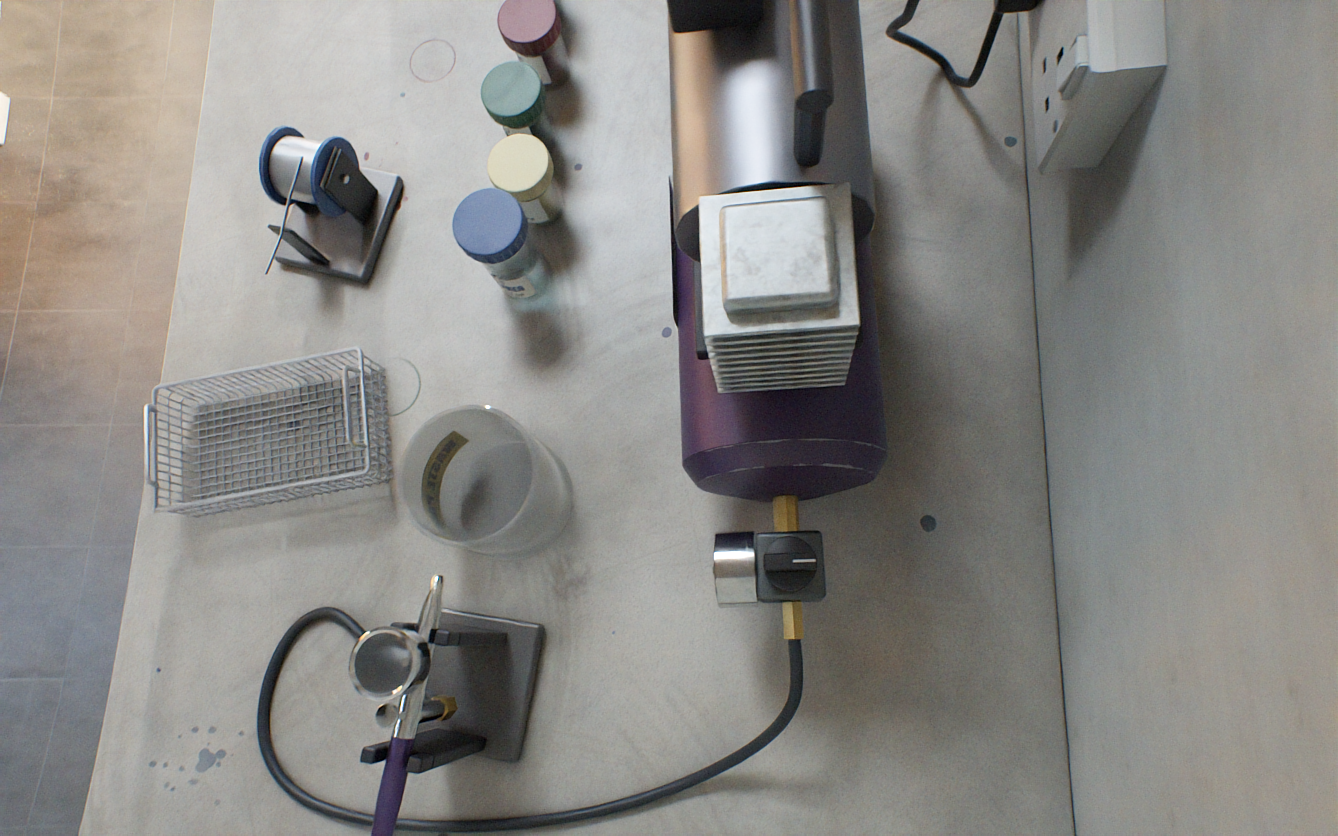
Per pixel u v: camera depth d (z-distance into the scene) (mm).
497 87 592
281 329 643
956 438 558
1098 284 460
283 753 575
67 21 1837
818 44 304
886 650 537
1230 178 329
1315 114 285
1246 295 317
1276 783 306
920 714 526
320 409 625
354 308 639
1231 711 330
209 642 599
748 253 345
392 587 589
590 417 596
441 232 642
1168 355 378
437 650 563
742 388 427
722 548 468
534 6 601
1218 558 337
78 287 1702
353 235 640
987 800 511
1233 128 328
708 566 562
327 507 608
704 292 354
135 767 587
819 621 546
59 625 1554
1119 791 437
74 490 1608
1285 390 293
